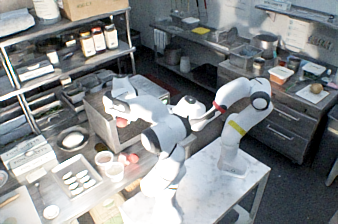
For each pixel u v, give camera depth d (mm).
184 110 1509
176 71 4143
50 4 1646
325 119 2496
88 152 1851
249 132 3044
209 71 4081
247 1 3116
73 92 2342
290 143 2591
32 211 1444
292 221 2289
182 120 1084
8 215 1418
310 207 2393
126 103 1169
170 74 4605
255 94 1285
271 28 3034
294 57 2704
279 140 2688
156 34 3991
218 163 1769
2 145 2010
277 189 2587
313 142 2585
